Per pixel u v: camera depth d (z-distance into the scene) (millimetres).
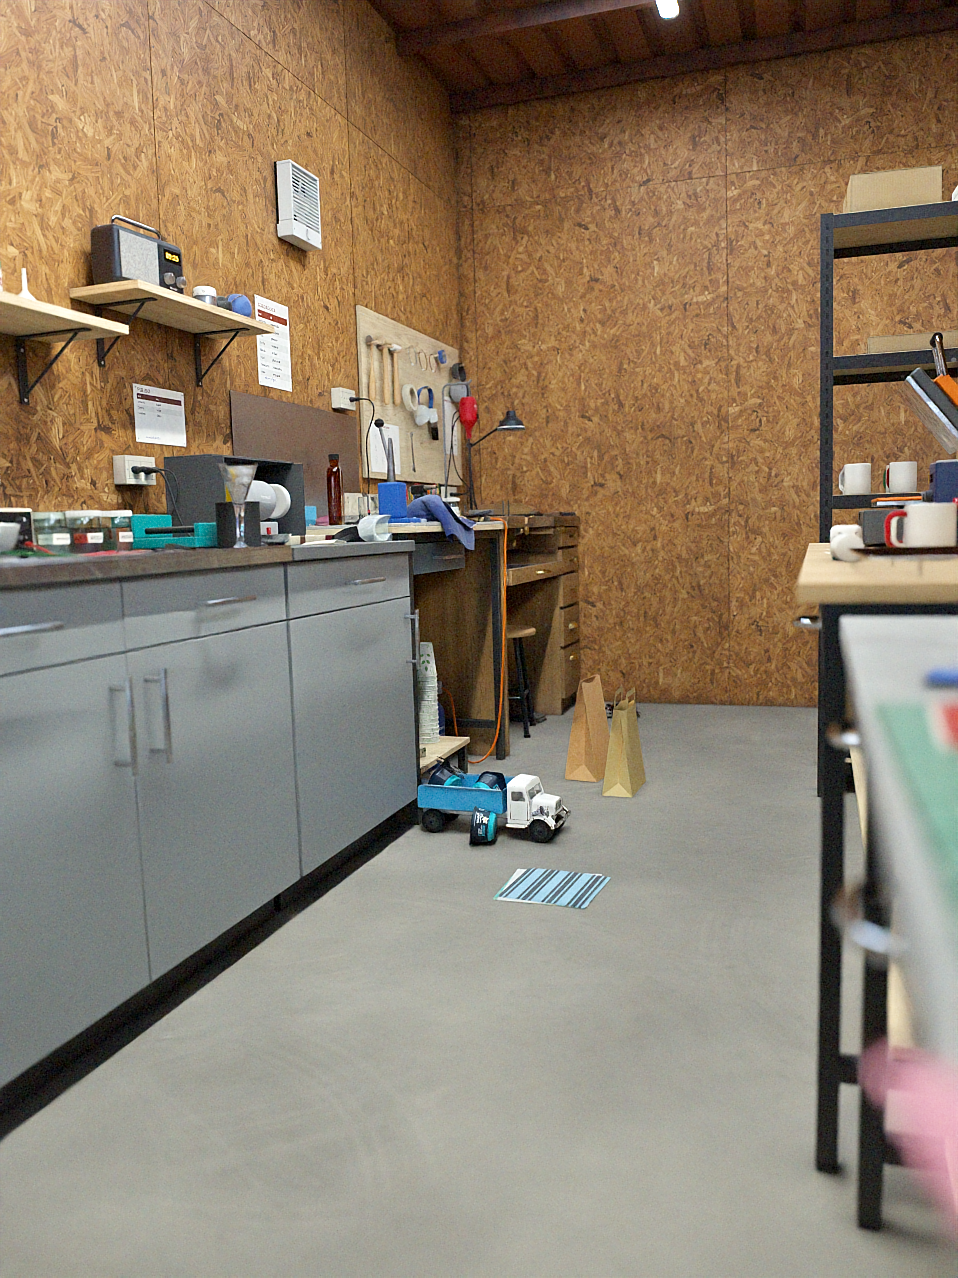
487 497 5007
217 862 1950
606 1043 1683
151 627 1751
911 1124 1423
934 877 327
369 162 3927
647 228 4598
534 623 4609
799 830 2800
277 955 2079
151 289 2331
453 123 4827
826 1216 1240
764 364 4502
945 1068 217
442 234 4698
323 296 3574
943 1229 1207
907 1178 1306
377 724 2660
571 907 2292
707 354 4578
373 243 3970
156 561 1730
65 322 2078
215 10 2913
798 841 2705
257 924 2222
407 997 1874
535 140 4719
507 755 3822
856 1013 1753
